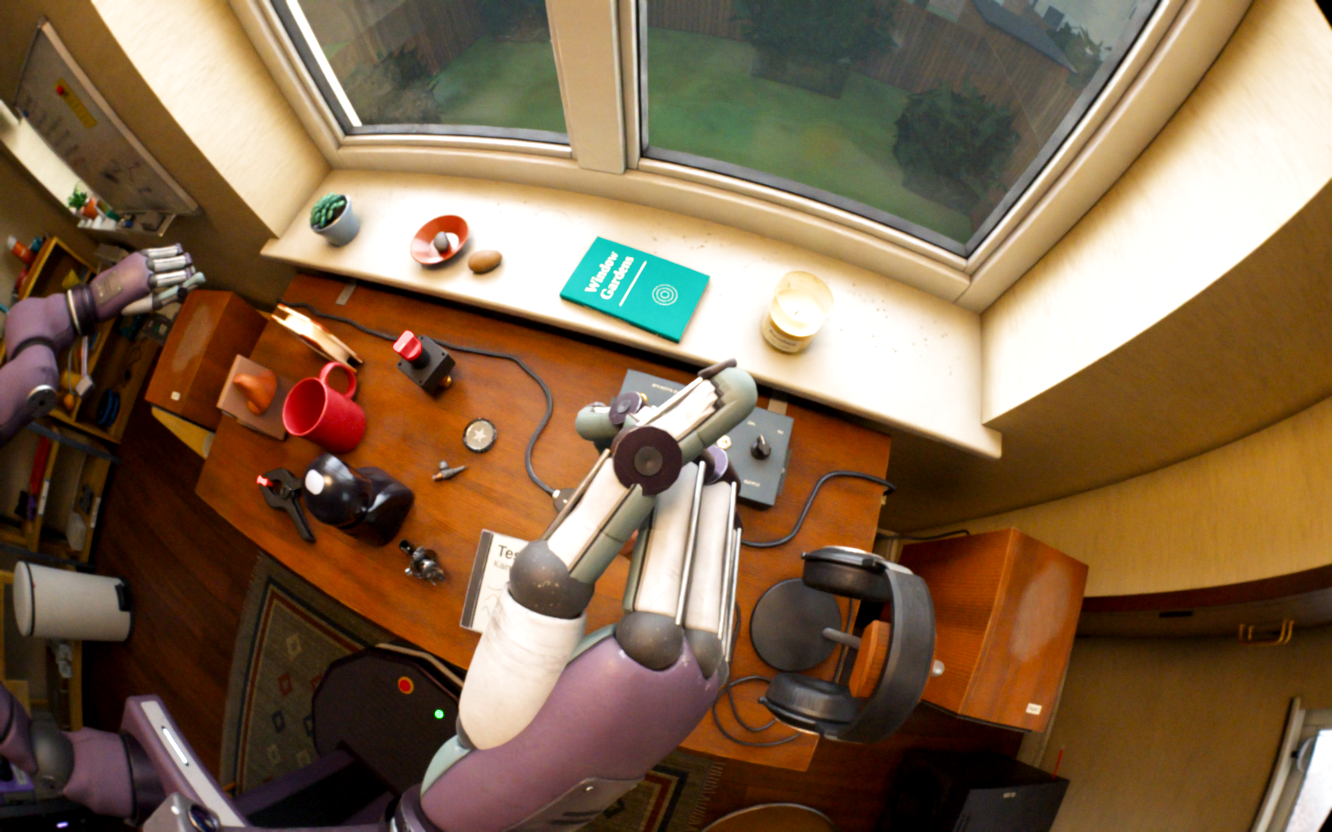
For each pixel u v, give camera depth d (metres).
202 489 0.540
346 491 0.412
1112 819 0.492
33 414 0.169
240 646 1.186
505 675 0.095
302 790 0.636
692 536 0.118
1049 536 0.612
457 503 0.542
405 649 1.081
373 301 0.642
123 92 0.242
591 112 0.476
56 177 0.595
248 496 0.539
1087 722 0.823
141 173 0.441
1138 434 0.359
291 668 1.180
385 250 0.602
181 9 0.217
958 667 0.449
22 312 0.149
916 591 0.271
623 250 0.574
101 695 0.961
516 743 0.092
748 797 1.087
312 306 0.645
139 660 1.092
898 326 0.552
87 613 0.871
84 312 0.232
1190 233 0.176
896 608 0.259
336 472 0.409
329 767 0.778
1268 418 0.185
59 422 1.085
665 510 0.121
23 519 0.789
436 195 0.636
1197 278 0.174
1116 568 0.428
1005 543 0.475
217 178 0.462
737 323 0.551
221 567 1.287
